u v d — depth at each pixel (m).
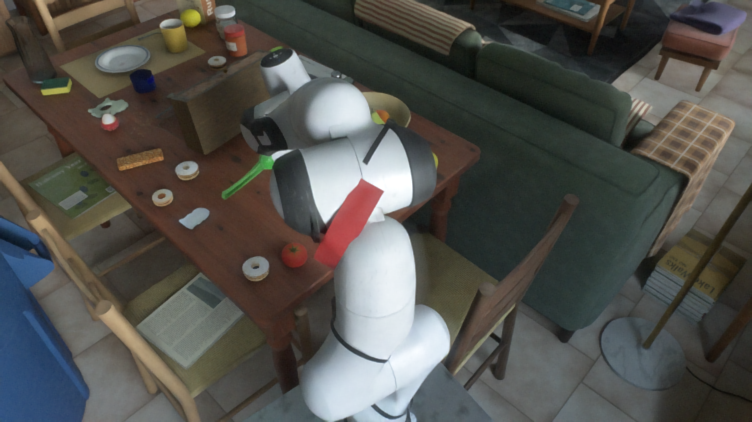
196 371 1.399
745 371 1.887
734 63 3.314
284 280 1.239
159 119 1.670
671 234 2.334
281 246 1.311
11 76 1.842
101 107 1.709
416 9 1.889
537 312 2.056
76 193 1.857
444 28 1.809
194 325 1.483
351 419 0.960
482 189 1.763
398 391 0.899
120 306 1.513
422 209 2.052
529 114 1.612
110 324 1.052
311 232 0.688
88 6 2.259
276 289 1.222
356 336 0.749
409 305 0.733
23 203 1.585
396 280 0.680
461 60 1.825
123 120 1.667
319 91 0.728
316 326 2.013
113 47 1.973
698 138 1.840
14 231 1.491
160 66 1.881
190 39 2.019
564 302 1.774
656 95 3.073
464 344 1.210
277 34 2.126
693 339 1.975
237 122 1.571
